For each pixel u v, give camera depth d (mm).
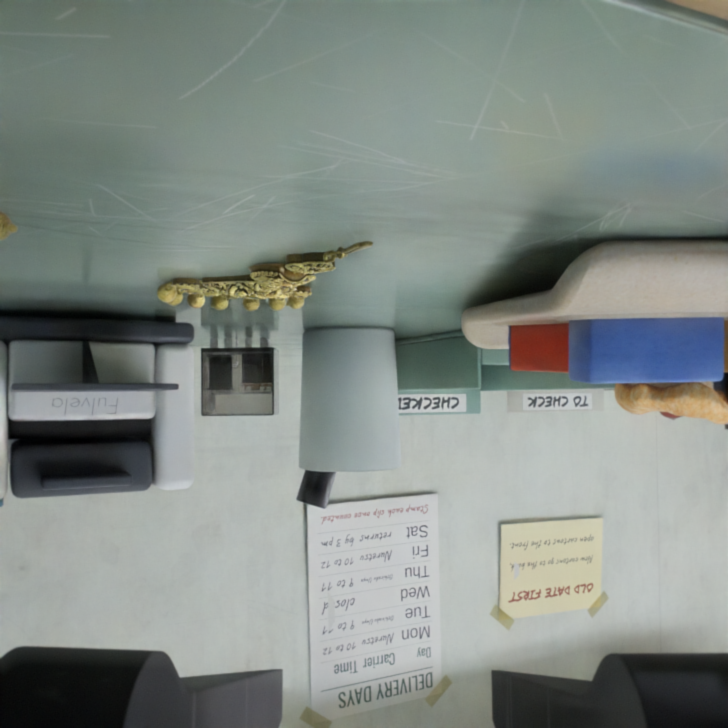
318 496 491
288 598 702
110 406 392
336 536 722
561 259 257
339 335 483
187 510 663
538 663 830
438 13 92
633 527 898
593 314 260
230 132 132
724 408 435
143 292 326
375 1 89
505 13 92
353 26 95
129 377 397
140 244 226
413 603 759
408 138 136
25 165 149
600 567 870
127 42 98
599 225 206
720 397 435
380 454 484
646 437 911
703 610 947
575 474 860
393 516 750
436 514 771
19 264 257
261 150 142
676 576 927
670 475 927
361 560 735
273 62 105
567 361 341
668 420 928
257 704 139
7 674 91
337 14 92
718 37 99
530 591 826
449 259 255
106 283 300
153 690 94
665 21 94
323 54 102
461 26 95
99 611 628
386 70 108
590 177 161
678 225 207
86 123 127
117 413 394
